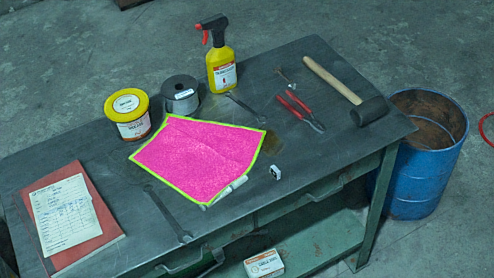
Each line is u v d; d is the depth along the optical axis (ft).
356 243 5.927
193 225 3.925
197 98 4.744
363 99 4.753
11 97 9.159
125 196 4.148
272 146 4.424
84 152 4.502
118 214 4.030
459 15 10.104
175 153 4.424
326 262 5.815
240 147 4.430
